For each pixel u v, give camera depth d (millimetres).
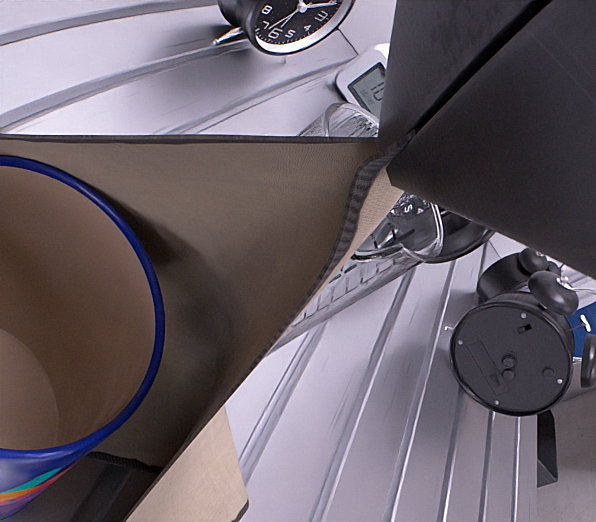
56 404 159
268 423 279
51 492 152
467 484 434
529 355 454
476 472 456
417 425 402
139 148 76
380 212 68
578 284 759
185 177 97
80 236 121
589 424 1831
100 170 100
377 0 546
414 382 423
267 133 362
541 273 437
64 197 110
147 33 268
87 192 111
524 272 579
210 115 313
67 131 199
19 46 175
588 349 441
